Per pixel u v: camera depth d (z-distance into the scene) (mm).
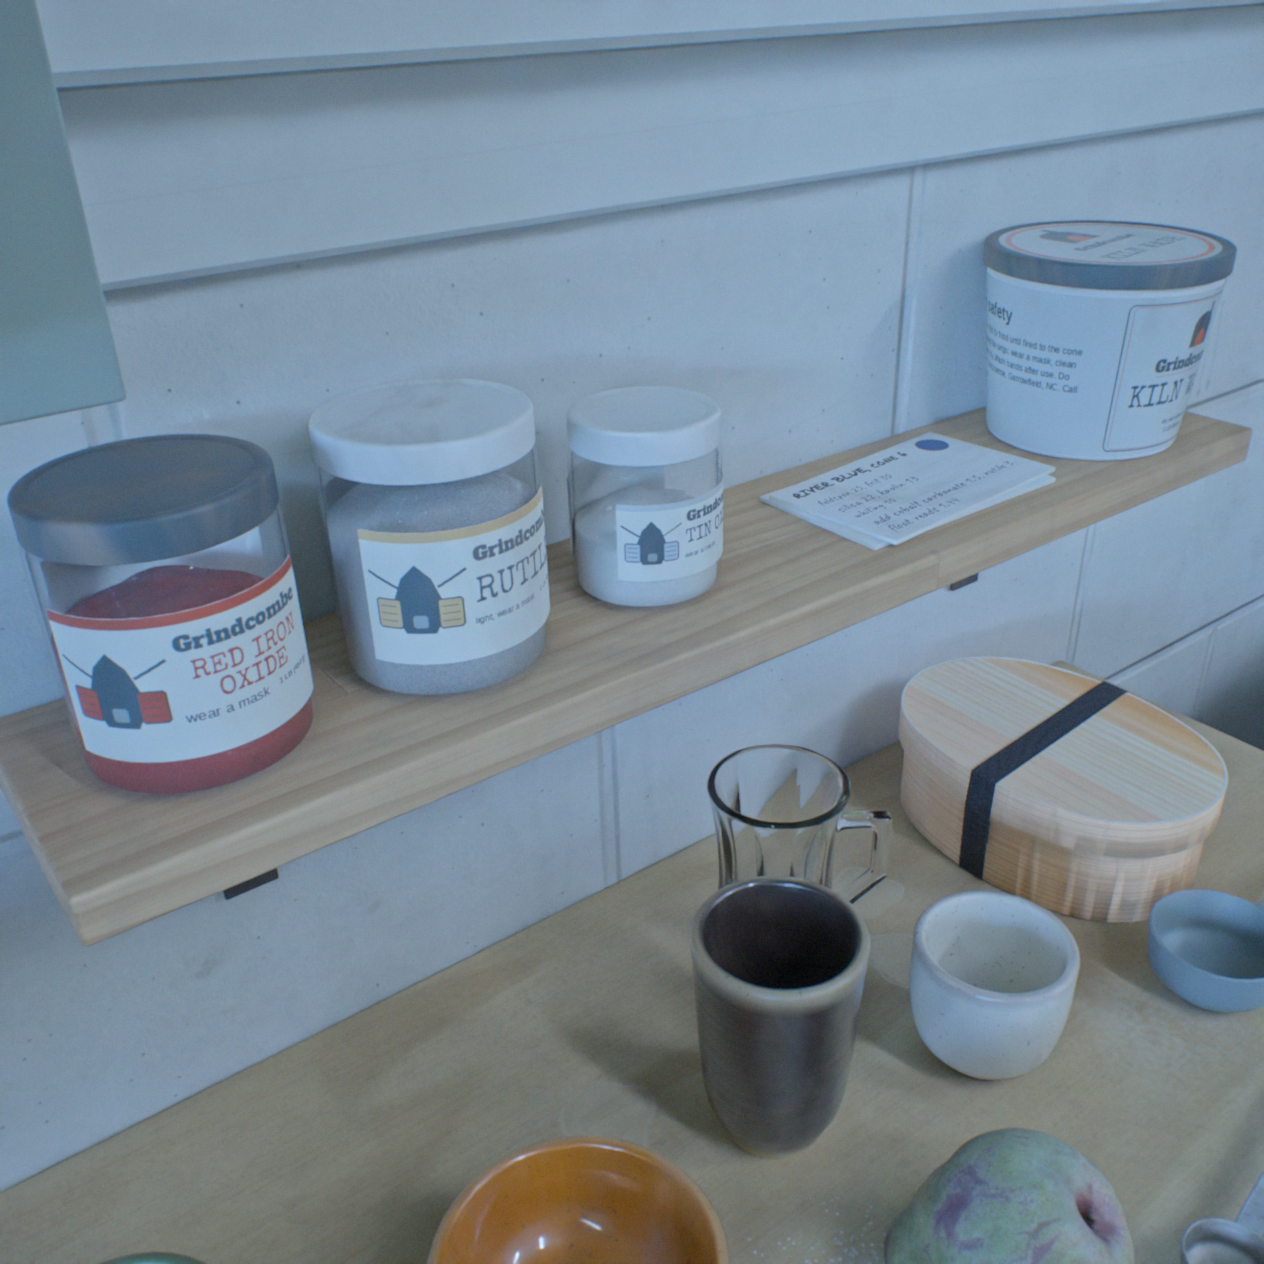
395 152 436
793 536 557
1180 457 634
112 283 396
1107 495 603
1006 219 668
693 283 555
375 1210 498
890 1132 525
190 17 353
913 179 614
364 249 445
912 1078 550
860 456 645
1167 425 628
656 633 480
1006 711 691
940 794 675
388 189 439
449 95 440
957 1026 518
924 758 673
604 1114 537
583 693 442
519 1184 466
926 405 686
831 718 741
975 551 553
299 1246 484
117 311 413
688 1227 451
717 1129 528
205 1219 496
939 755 660
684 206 537
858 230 605
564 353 527
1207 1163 507
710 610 495
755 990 455
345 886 564
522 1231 466
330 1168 516
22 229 235
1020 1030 510
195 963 530
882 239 617
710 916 496
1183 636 985
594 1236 470
